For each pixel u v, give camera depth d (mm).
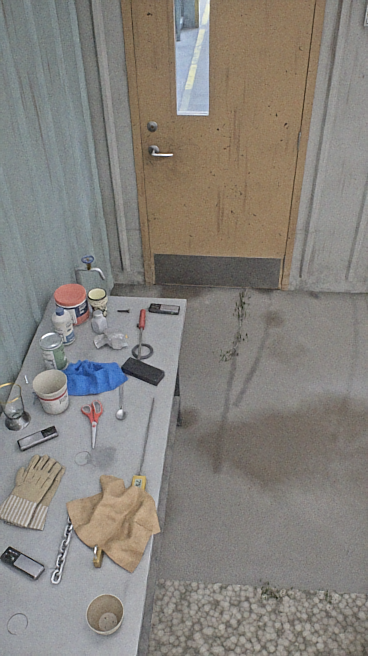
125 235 3718
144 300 2550
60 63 2603
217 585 2448
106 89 3073
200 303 3832
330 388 3260
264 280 3867
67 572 1648
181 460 2913
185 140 3239
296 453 2937
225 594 2419
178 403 2868
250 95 3040
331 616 2347
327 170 3306
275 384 3287
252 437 3014
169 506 2725
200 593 2424
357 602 2387
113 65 3004
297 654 2243
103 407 2097
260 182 3378
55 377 2082
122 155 3346
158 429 2020
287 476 2838
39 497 1808
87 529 1719
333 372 3352
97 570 1652
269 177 3352
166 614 2362
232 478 2833
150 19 2826
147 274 3916
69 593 1604
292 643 2273
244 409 3153
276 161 3281
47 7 2419
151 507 1758
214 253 3750
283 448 2961
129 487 1816
